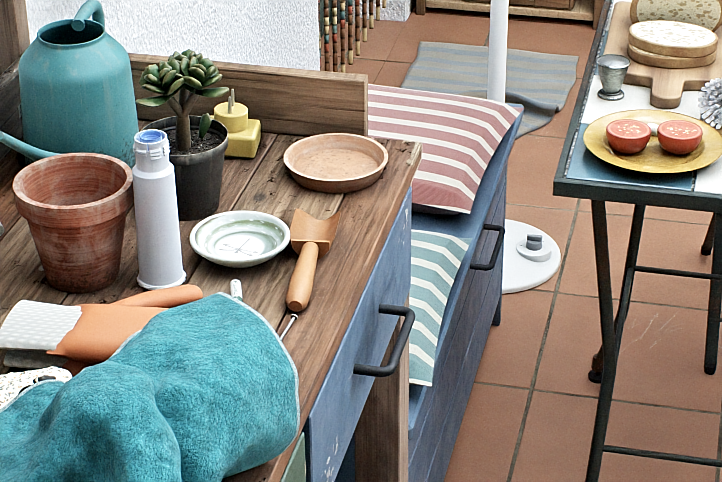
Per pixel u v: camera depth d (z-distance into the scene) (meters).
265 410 1.275
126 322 1.434
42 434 1.262
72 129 1.706
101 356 1.407
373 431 1.972
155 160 1.497
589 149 2.119
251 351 1.280
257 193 1.727
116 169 1.569
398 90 2.802
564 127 3.830
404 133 2.650
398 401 1.941
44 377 1.351
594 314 3.146
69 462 1.194
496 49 3.084
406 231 1.791
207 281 1.578
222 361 1.261
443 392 2.493
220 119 1.777
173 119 1.701
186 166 1.635
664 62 2.327
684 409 2.885
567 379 2.963
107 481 1.198
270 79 1.812
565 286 3.233
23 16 1.852
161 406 1.226
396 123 2.681
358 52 3.993
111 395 1.195
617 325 2.636
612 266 3.297
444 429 2.547
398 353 1.610
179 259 1.558
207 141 1.683
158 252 1.539
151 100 1.602
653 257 3.326
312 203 1.708
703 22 2.413
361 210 1.694
